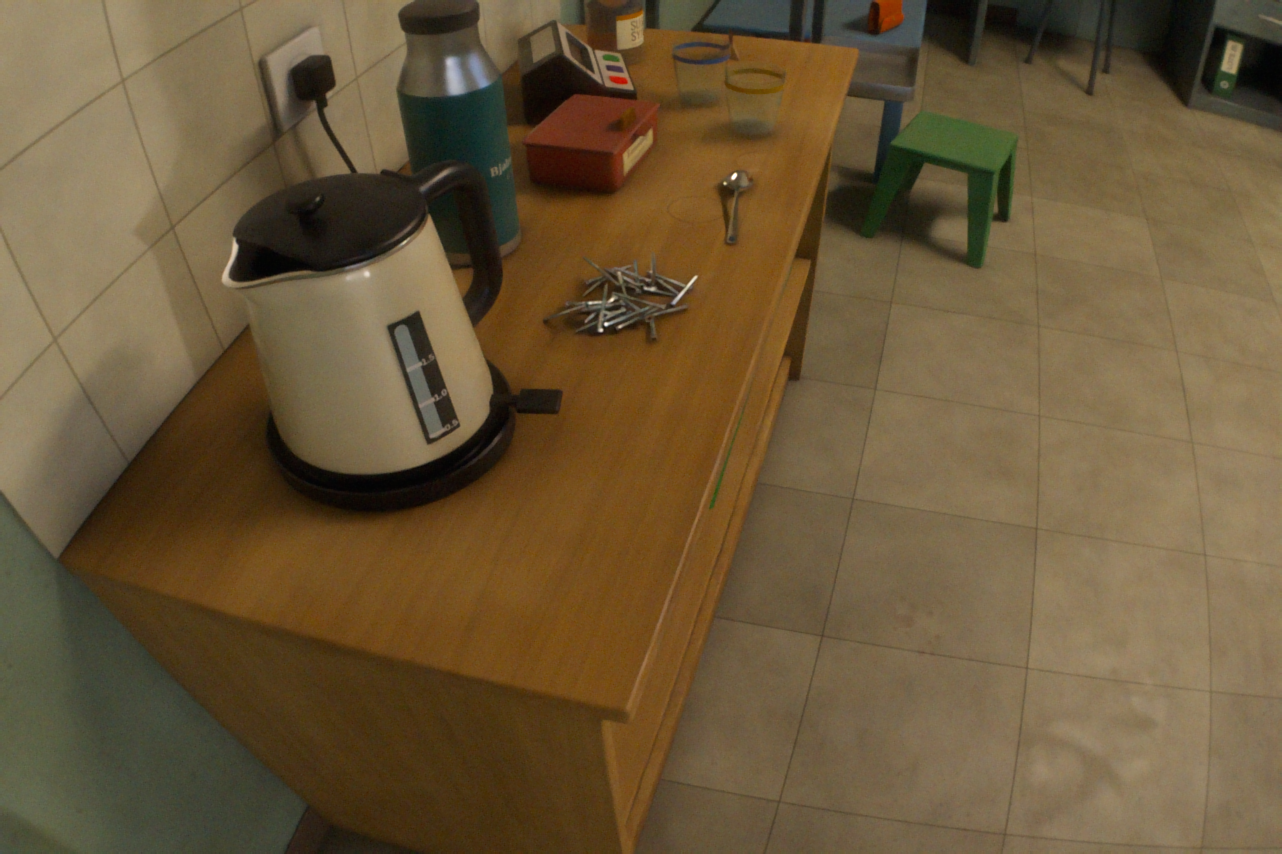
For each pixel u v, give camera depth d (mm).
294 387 598
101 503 674
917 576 1482
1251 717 1254
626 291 847
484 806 841
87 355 629
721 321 815
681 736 1292
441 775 788
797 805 1210
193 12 618
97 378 645
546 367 776
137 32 568
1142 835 1134
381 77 924
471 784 786
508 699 592
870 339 1898
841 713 1312
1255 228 2253
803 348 1743
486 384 683
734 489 1218
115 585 631
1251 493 1584
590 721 588
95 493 667
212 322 772
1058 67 2988
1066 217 2245
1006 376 1816
